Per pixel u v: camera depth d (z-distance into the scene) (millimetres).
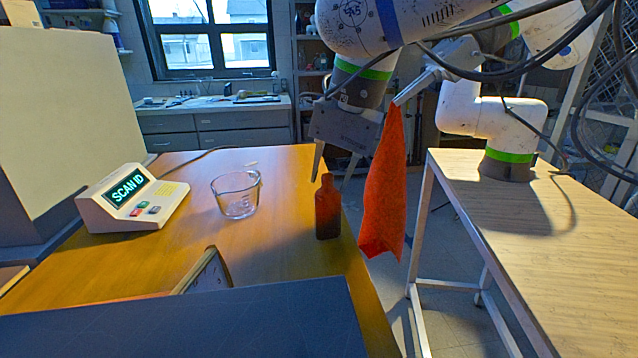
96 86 848
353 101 461
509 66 2907
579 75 1091
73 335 130
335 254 581
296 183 890
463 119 882
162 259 577
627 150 955
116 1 2332
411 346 1290
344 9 283
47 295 497
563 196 791
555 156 1230
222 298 148
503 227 663
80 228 685
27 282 526
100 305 145
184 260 573
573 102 1128
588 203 754
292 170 986
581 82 1096
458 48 566
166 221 706
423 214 1286
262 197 810
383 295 1558
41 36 663
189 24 2632
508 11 548
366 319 441
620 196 988
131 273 542
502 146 864
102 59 886
